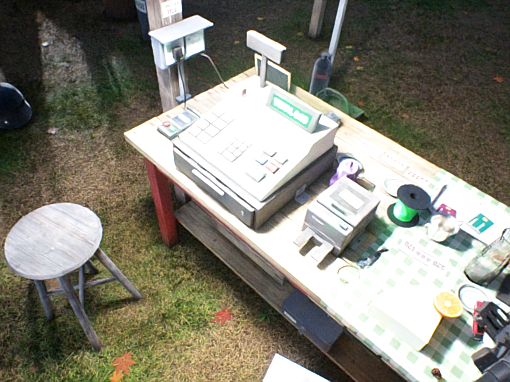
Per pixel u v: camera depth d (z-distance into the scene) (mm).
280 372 1091
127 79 2947
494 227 1293
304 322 1521
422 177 1423
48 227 1354
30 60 3025
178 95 1640
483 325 886
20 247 1295
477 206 1349
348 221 1111
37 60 3037
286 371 1094
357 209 1139
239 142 1233
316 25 3483
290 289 1705
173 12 1383
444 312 980
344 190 1183
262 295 1679
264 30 3620
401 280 1138
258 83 1369
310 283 1110
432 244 1231
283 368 1099
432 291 1051
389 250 1204
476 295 1114
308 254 1173
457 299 1005
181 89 1601
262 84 1340
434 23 3958
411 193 1233
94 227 1368
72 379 1573
